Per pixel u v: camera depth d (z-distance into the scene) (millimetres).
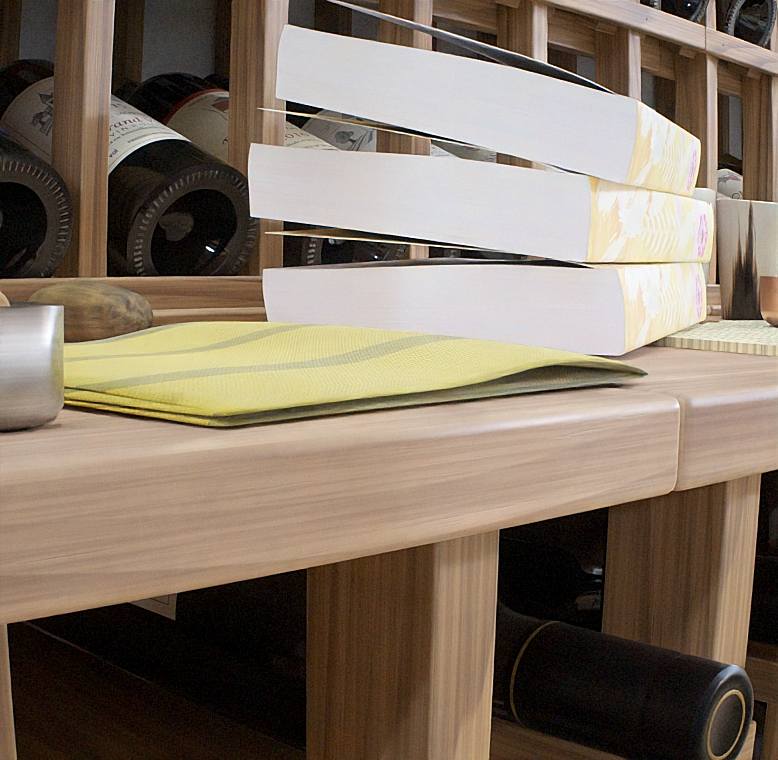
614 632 406
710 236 571
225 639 390
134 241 564
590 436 275
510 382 299
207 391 244
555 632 350
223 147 683
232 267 610
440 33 439
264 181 455
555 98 404
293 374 272
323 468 222
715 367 392
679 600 386
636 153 404
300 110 801
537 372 322
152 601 418
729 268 813
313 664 317
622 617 403
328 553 225
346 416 243
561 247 408
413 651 290
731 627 383
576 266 435
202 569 205
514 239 415
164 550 200
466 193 420
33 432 213
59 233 534
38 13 865
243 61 622
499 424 254
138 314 397
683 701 310
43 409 214
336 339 328
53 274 570
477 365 287
